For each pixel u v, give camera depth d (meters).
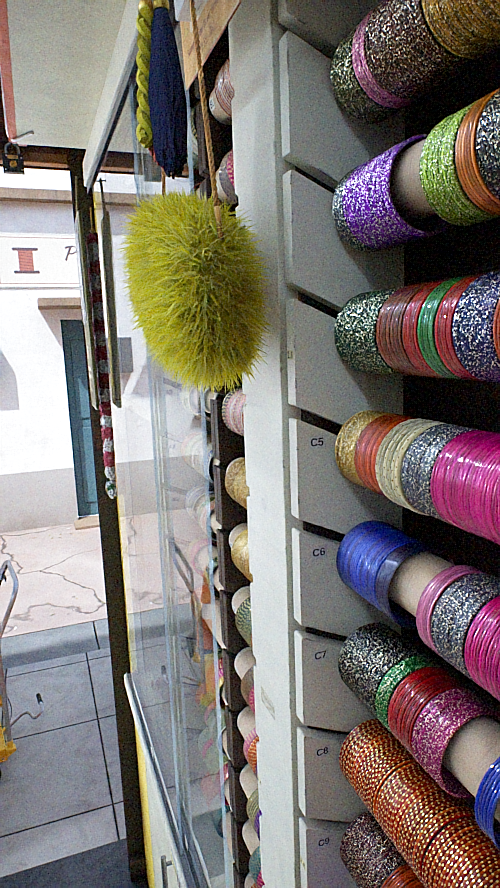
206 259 0.425
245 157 0.533
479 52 0.355
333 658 0.542
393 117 0.482
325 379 0.496
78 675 3.357
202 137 0.775
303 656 0.530
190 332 0.456
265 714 0.630
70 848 2.201
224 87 0.678
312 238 0.473
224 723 1.027
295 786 0.575
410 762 0.503
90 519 6.247
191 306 0.438
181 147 0.479
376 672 0.485
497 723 0.409
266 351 0.530
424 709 0.429
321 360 0.492
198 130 0.788
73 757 2.689
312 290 0.480
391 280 0.504
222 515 0.857
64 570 4.935
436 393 0.557
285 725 0.575
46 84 1.022
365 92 0.428
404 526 0.568
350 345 0.464
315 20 0.448
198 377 0.465
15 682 3.308
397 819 0.466
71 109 1.135
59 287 5.830
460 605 0.379
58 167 1.656
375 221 0.425
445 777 0.432
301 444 0.498
